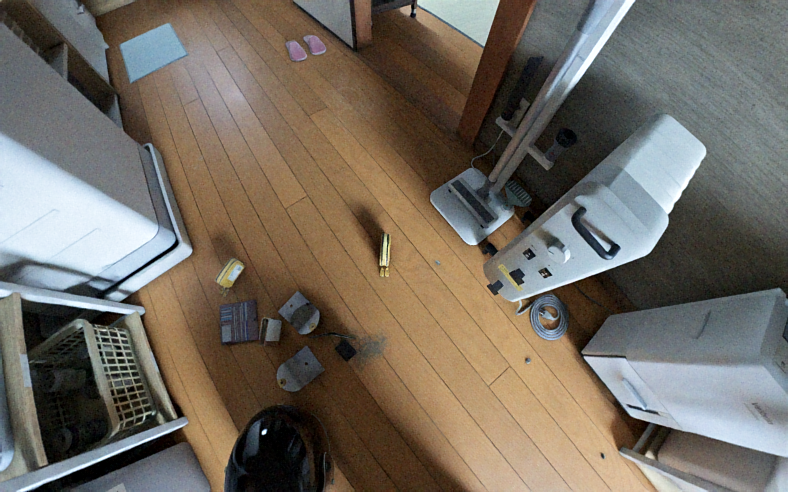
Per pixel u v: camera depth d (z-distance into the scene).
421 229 0.987
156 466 0.513
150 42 1.433
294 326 0.826
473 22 1.643
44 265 0.547
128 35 1.487
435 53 1.442
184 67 1.330
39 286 0.575
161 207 0.853
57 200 0.476
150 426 0.624
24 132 0.403
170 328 0.786
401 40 1.482
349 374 0.780
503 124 0.796
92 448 0.462
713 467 0.493
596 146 0.687
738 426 0.407
